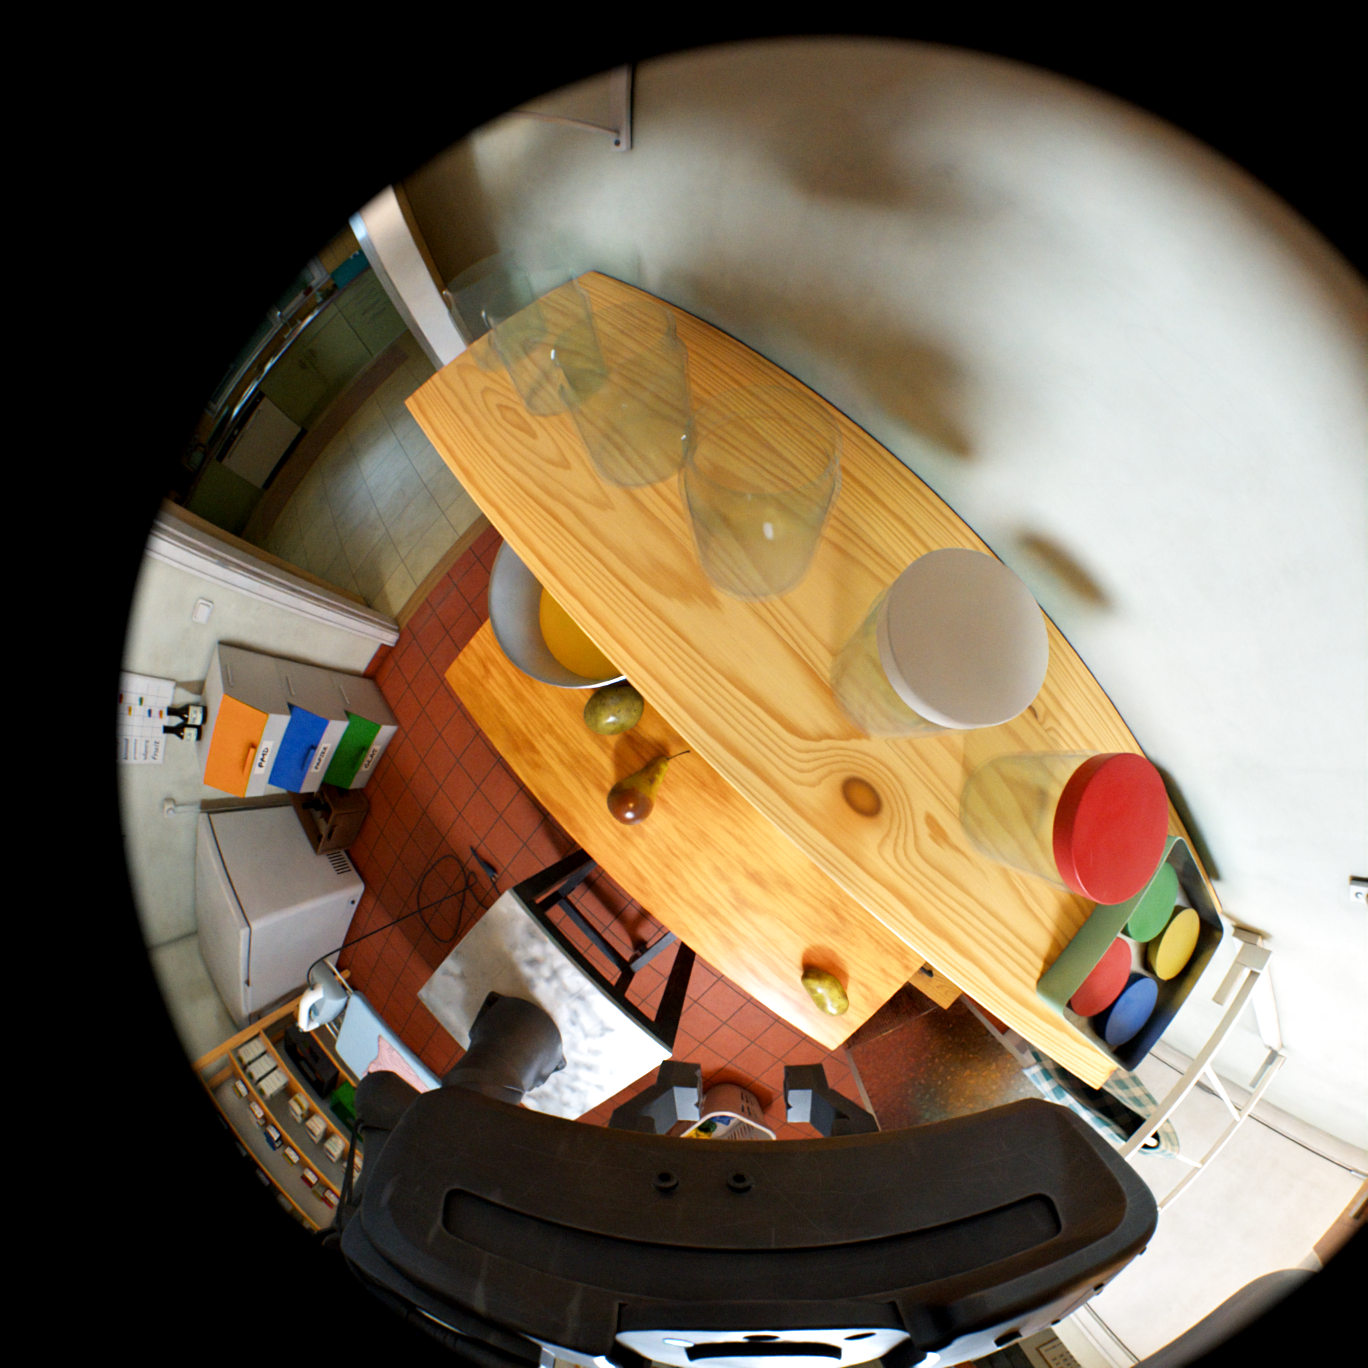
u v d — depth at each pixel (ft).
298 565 3.296
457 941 4.147
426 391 0.605
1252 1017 1.275
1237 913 1.008
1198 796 0.892
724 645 0.784
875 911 0.828
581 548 0.731
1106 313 0.297
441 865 4.154
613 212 0.428
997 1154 0.253
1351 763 0.404
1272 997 0.998
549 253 0.638
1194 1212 1.320
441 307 0.518
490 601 1.440
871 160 0.212
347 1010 1.470
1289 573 0.364
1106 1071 0.966
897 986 2.266
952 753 0.864
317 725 2.526
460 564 4.242
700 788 2.095
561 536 0.722
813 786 0.810
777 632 0.803
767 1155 0.259
